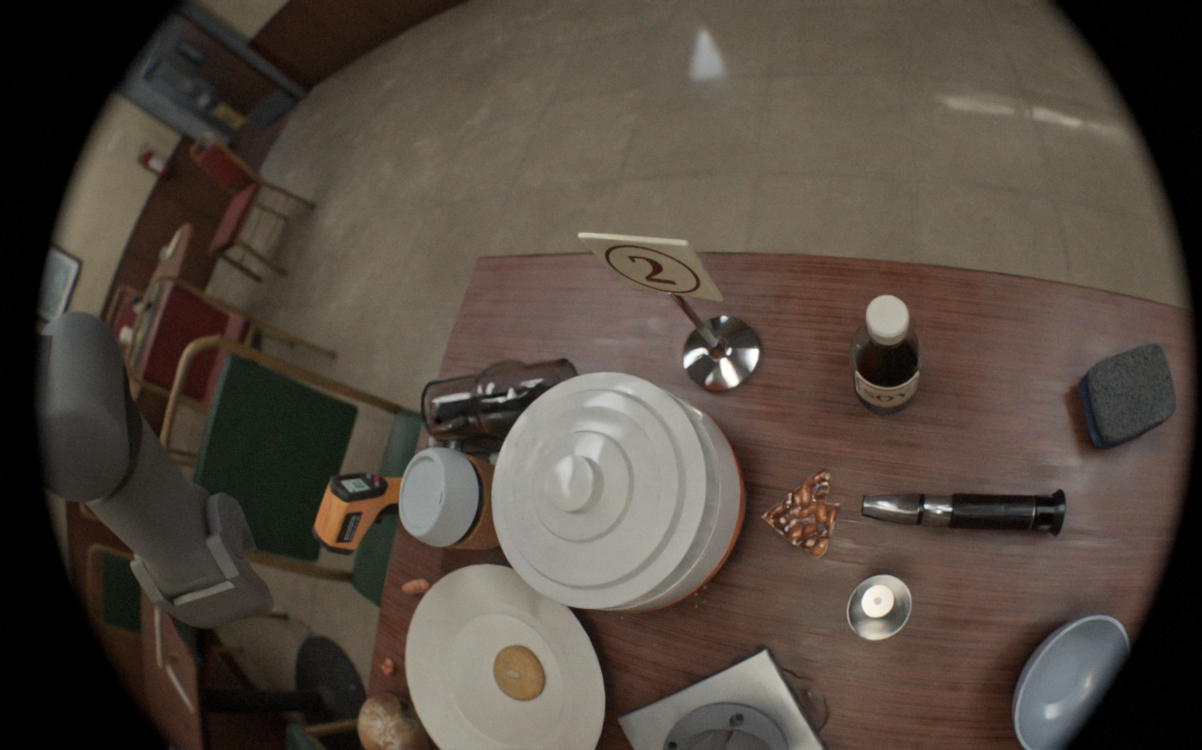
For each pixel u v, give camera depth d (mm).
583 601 329
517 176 1868
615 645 441
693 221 1456
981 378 370
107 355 150
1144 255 791
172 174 2981
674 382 499
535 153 1870
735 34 1649
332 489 451
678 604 430
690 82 1653
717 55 1647
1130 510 260
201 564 227
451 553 551
